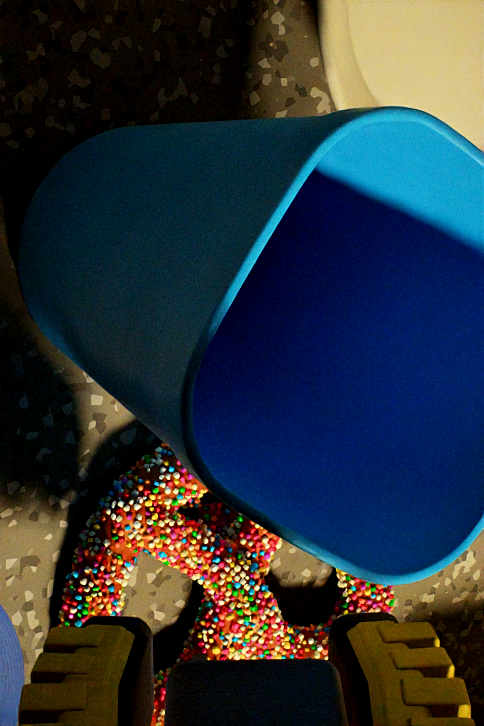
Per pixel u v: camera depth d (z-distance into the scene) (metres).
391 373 0.261
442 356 0.253
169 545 0.306
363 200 0.262
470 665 0.377
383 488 0.247
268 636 0.323
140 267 0.226
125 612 0.321
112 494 0.304
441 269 0.256
